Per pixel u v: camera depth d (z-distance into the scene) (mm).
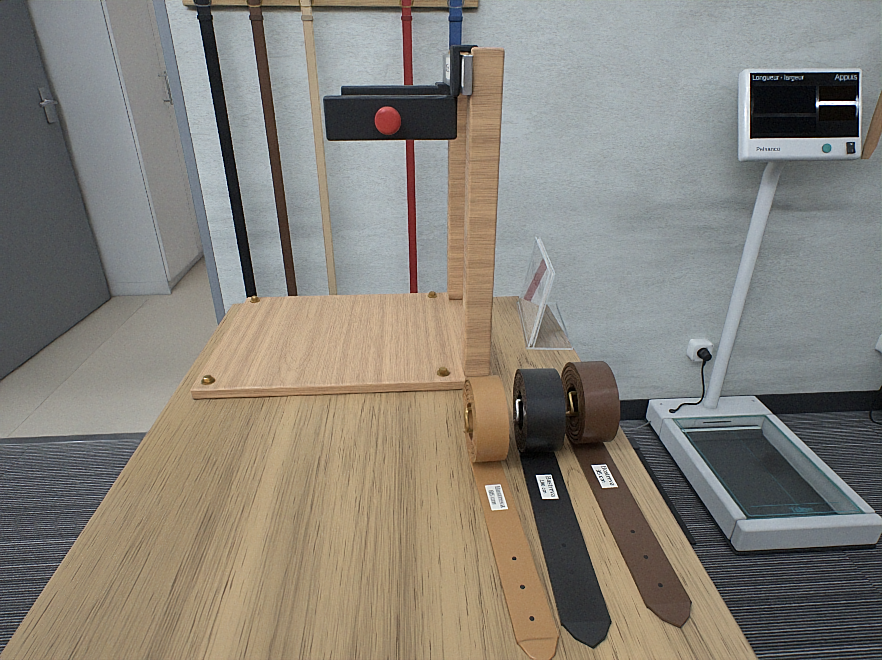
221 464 519
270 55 1451
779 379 2032
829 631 1312
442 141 1577
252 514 463
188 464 519
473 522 455
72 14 2507
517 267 1765
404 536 442
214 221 1635
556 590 394
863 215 1766
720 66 1538
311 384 619
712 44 1512
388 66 1482
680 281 1826
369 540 438
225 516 461
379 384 623
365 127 526
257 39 1386
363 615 380
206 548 431
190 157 1551
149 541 437
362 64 1475
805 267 1834
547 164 1626
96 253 2936
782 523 1474
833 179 1706
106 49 2577
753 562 1488
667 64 1527
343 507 470
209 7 1345
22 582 1432
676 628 372
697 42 1507
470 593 395
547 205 1681
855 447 1922
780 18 1495
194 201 1605
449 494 484
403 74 1493
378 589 398
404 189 1631
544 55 1496
